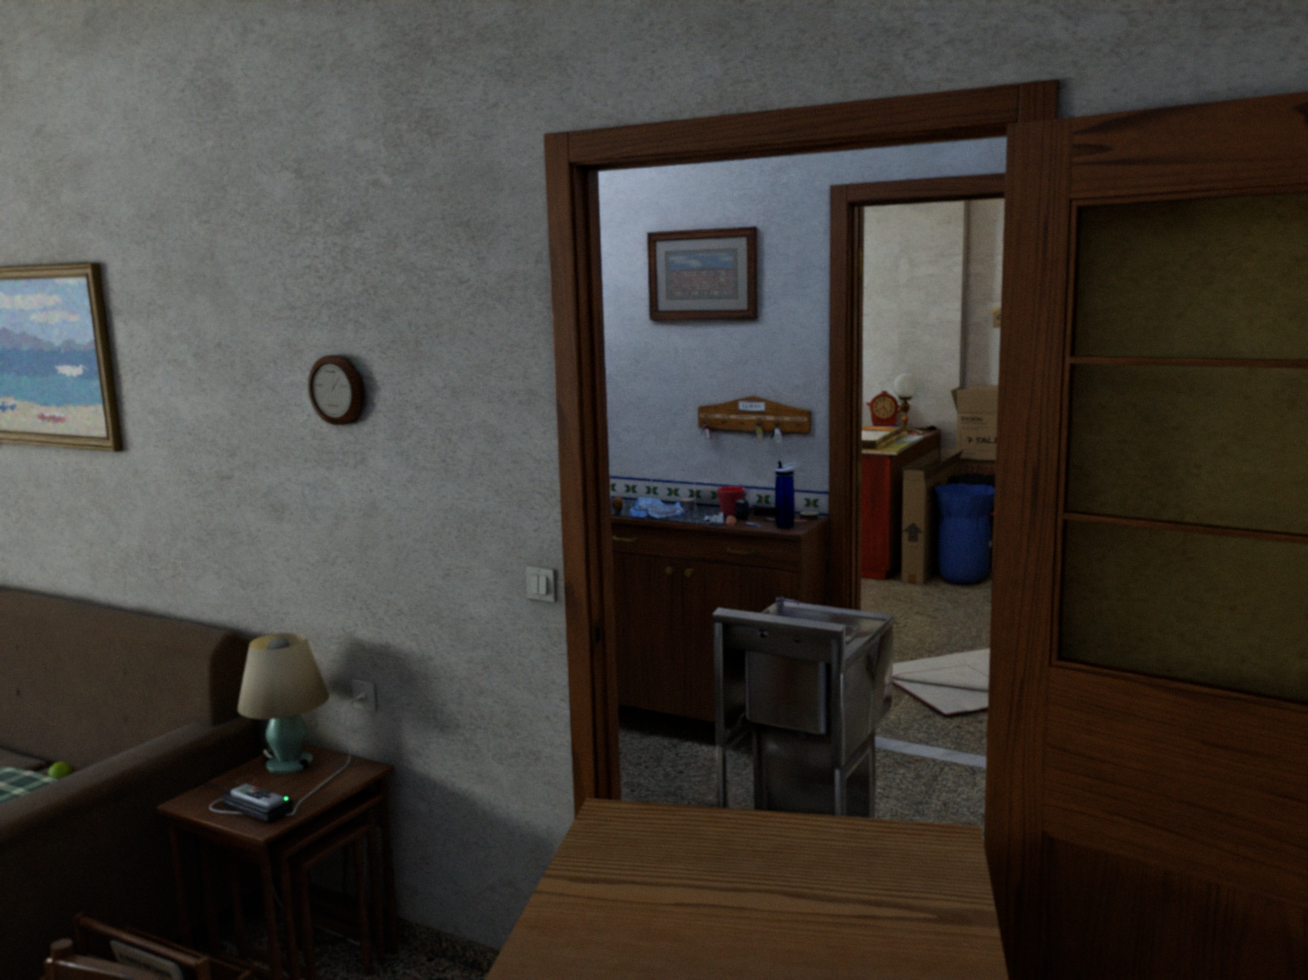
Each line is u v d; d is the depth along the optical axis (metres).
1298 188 1.622
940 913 1.768
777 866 1.921
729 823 2.077
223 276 2.927
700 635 4.165
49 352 3.330
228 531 3.103
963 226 7.069
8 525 3.624
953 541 6.328
